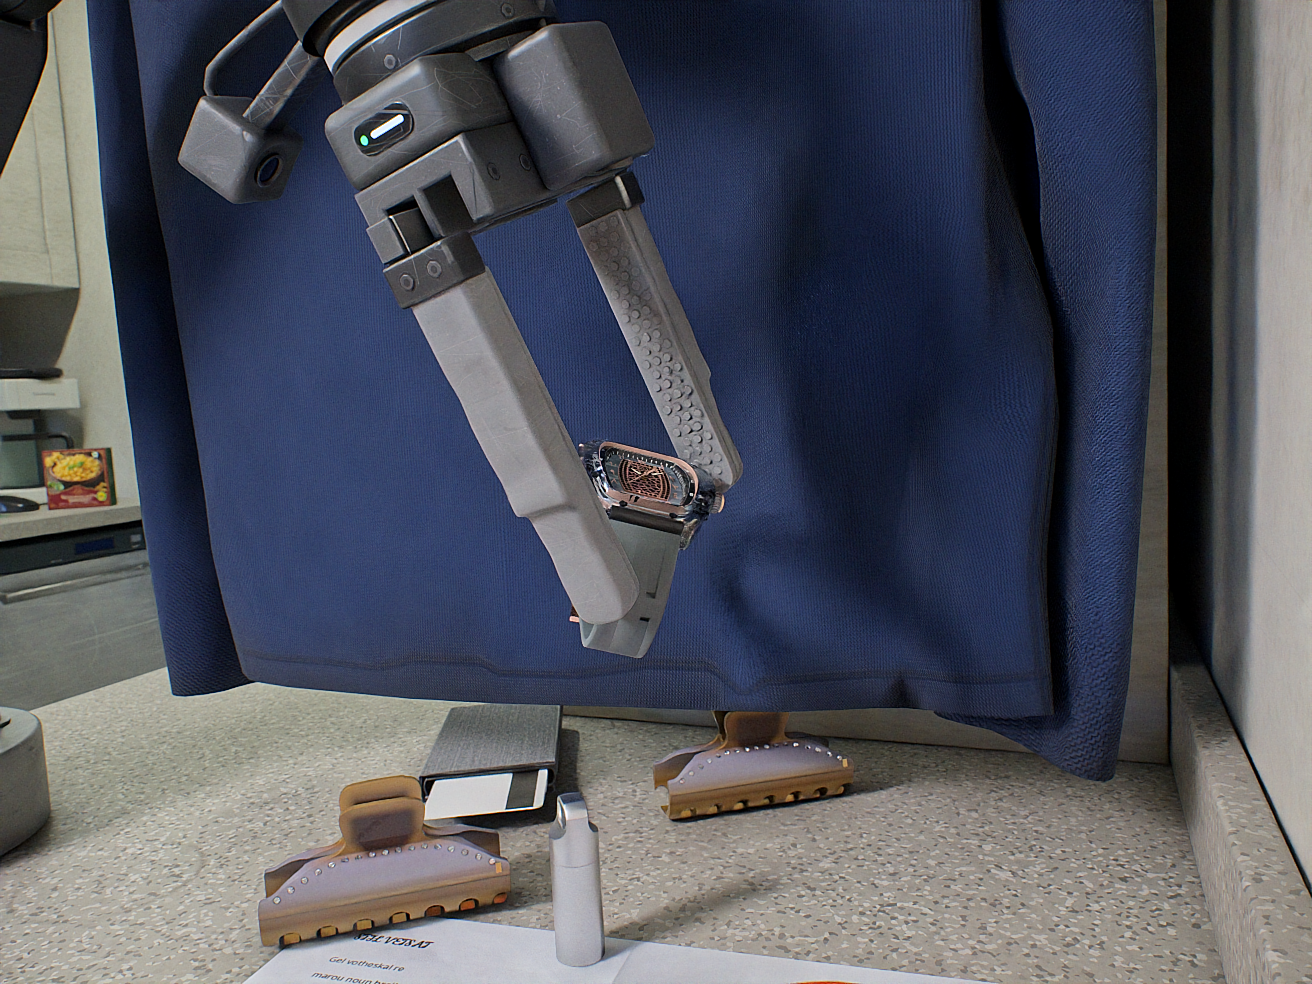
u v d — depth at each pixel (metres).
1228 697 0.433
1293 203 0.295
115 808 0.506
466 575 0.436
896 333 0.366
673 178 0.402
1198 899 0.368
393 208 0.262
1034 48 0.329
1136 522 0.337
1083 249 0.341
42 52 0.404
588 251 0.328
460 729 0.551
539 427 0.257
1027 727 0.375
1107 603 0.341
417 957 0.354
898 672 0.393
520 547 0.430
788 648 0.402
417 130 0.245
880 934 0.355
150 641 2.272
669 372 0.334
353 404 0.445
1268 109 0.331
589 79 0.256
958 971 0.330
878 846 0.423
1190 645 0.522
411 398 0.436
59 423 2.535
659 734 0.576
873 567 0.391
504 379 0.253
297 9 0.255
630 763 0.533
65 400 2.408
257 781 0.534
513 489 0.266
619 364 0.414
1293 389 0.298
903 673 0.392
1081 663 0.350
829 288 0.367
